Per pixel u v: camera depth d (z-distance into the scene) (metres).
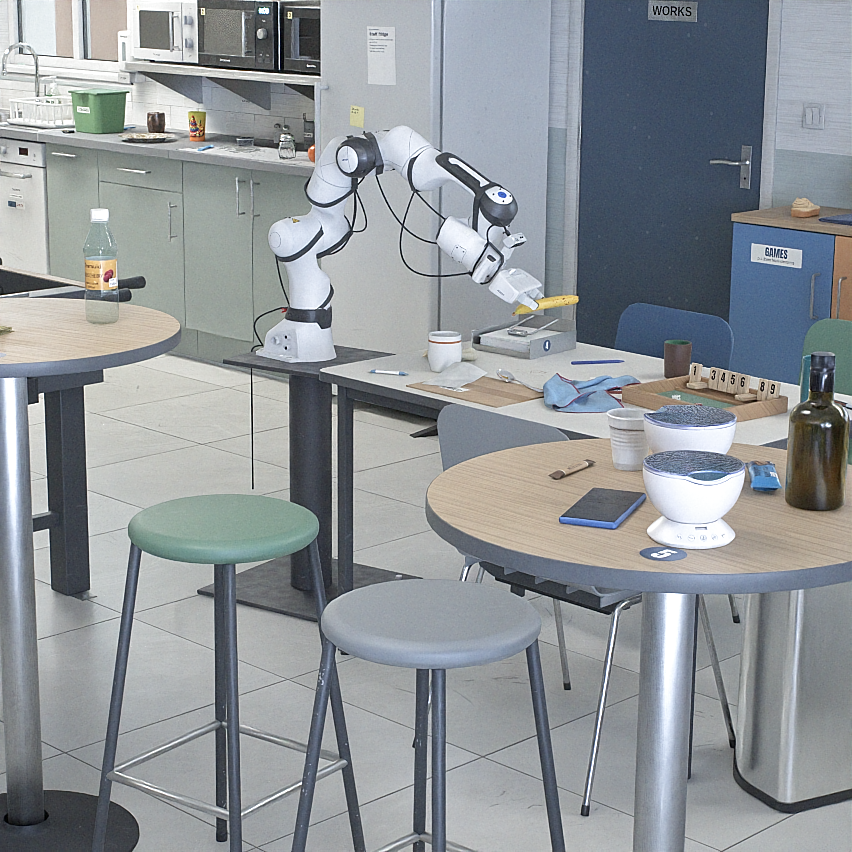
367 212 7.458
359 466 6.867
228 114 8.949
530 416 4.426
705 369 4.933
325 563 5.511
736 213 6.589
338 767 3.696
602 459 2.837
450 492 2.659
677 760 2.702
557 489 2.679
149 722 4.604
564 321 5.176
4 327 3.698
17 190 9.207
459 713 4.678
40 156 9.025
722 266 7.150
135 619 5.303
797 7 6.746
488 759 4.419
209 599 5.470
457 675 4.920
